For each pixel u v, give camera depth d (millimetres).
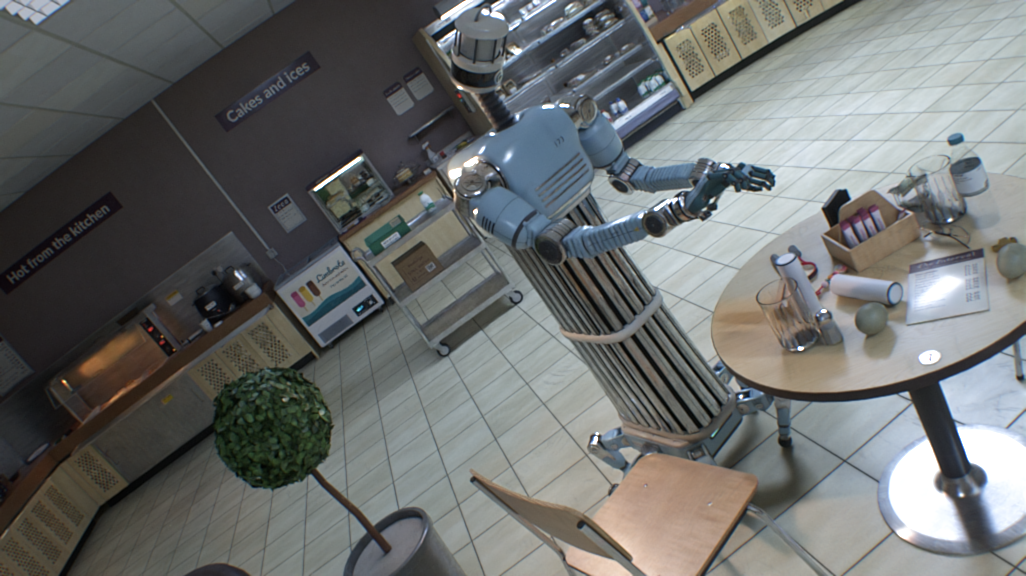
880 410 2072
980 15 4240
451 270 4539
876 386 1169
